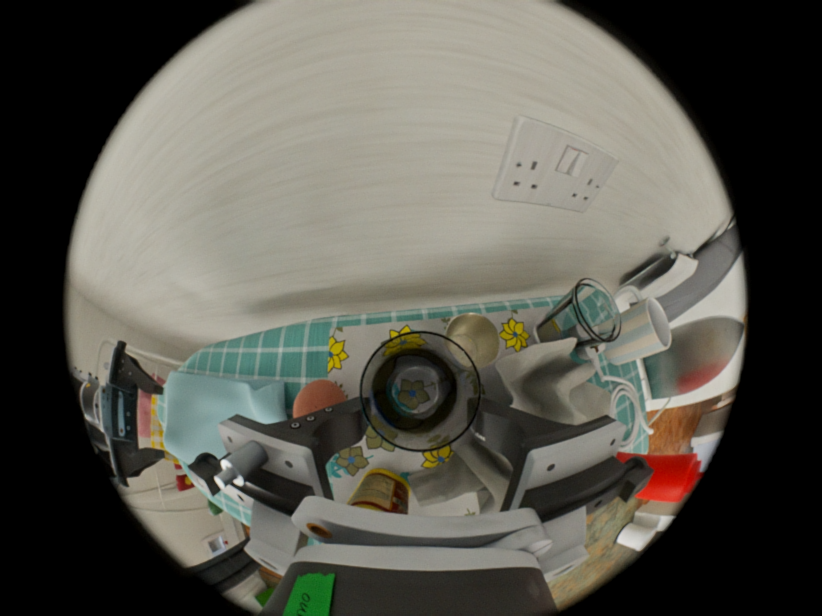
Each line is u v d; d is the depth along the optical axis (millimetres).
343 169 132
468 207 180
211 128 63
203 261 186
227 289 258
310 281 276
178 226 123
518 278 322
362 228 197
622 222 172
